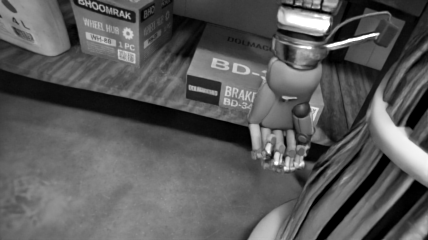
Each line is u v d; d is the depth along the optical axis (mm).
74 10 792
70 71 806
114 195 859
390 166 298
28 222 739
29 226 734
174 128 1102
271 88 376
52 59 821
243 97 847
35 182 816
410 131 285
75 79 789
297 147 422
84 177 871
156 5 853
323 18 317
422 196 312
